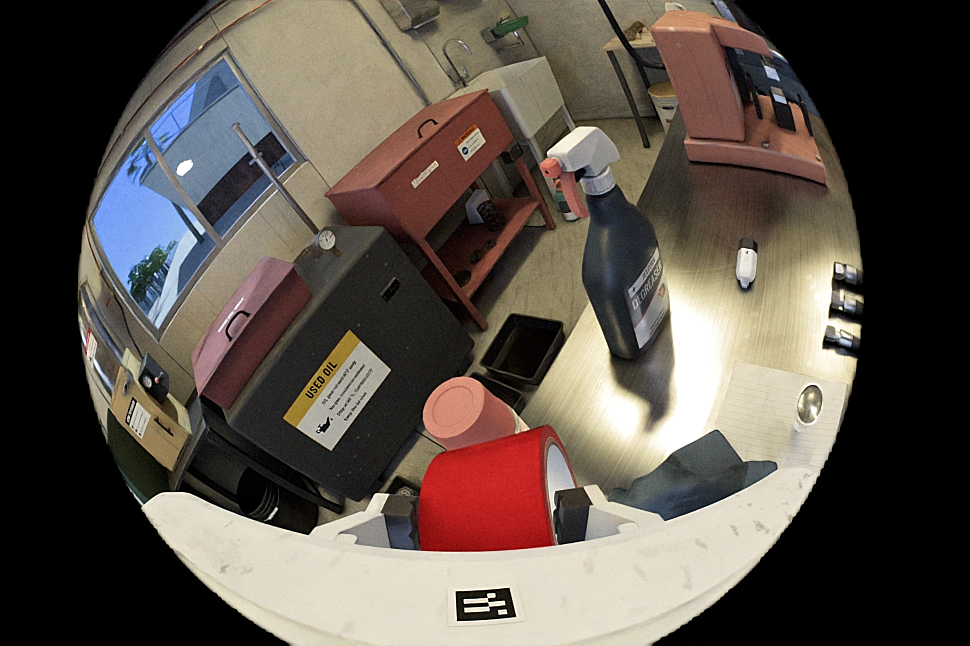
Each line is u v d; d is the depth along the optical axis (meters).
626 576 0.053
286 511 1.453
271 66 1.459
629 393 0.440
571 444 0.434
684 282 0.500
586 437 0.430
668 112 2.115
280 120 1.591
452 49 2.209
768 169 0.522
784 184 0.481
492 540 0.099
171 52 0.897
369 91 1.895
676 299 0.490
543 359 1.576
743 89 0.585
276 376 1.204
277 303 1.223
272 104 1.535
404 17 1.810
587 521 0.102
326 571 0.058
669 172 0.674
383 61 1.903
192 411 1.267
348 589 0.053
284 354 1.220
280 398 1.220
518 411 1.530
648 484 0.264
